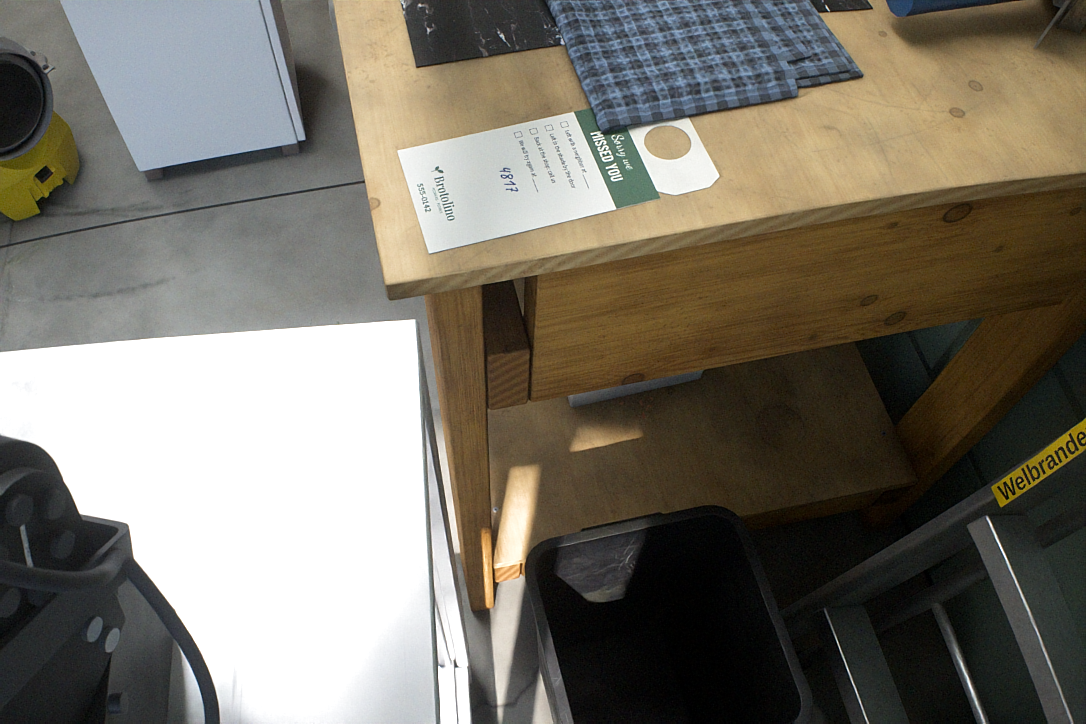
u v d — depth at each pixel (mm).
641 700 1239
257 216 1667
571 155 563
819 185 549
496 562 1132
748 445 1204
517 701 1247
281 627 408
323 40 1893
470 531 1000
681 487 1177
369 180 557
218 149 1671
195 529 432
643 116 571
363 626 408
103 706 328
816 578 1323
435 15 627
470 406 734
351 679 397
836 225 612
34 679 285
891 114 578
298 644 405
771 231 553
